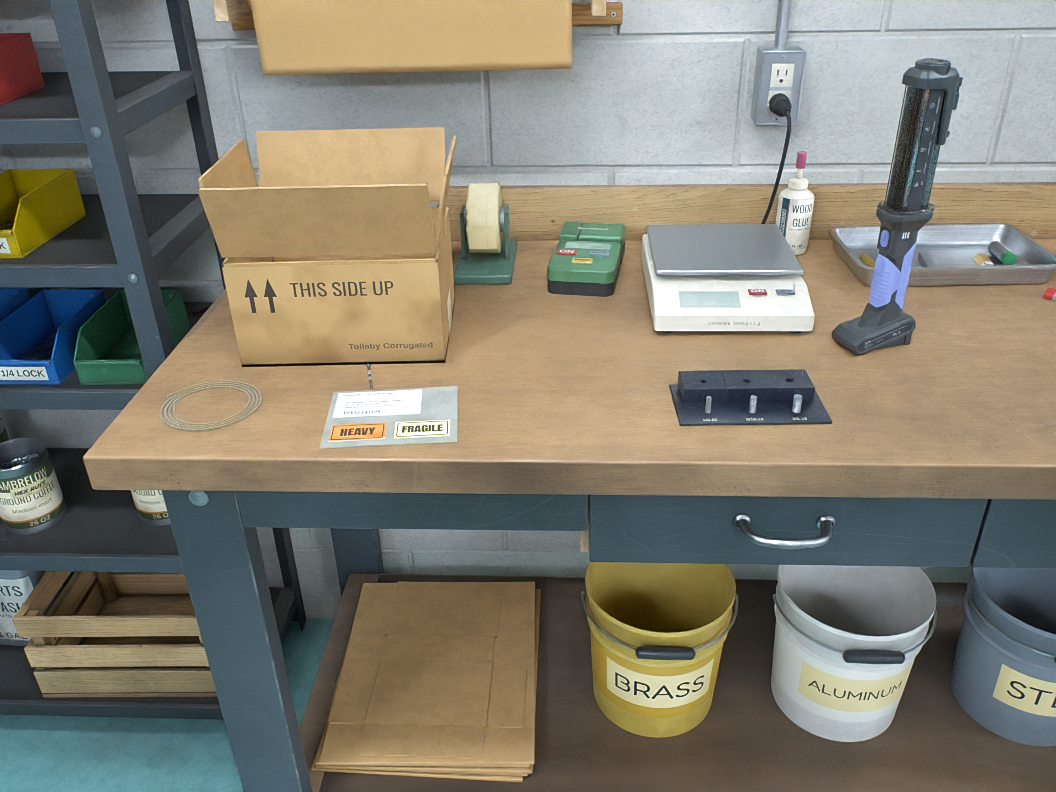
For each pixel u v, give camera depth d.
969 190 1.462
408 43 1.247
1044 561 1.053
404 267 1.088
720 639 1.434
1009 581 1.564
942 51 1.380
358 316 1.120
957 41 1.372
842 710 1.438
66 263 1.262
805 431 0.995
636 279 1.379
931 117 1.022
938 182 1.480
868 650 1.351
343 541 1.822
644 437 0.991
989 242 1.469
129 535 1.566
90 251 1.302
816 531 1.047
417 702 1.516
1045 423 0.999
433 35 1.241
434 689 1.540
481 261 1.413
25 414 1.788
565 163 1.491
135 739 1.753
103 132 1.154
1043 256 1.356
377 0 1.220
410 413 1.041
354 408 1.054
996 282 1.326
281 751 1.282
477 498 1.045
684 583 1.579
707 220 1.506
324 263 1.085
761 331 1.214
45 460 1.557
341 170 1.239
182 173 1.533
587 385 1.094
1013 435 0.979
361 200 1.019
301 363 1.152
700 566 1.541
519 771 1.417
